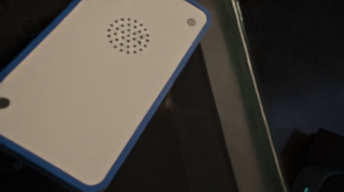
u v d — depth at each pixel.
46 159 0.158
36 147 0.159
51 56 0.179
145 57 0.192
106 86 0.179
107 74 0.182
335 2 1.221
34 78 0.172
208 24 0.212
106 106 0.175
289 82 1.183
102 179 0.160
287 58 1.191
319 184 0.927
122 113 0.175
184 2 0.215
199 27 0.210
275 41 1.195
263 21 1.201
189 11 0.213
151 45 0.196
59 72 0.176
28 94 0.168
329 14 1.215
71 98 0.172
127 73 0.185
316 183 0.943
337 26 1.212
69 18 0.190
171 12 0.209
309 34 1.204
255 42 1.191
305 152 1.110
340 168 1.027
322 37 1.205
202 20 0.212
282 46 1.195
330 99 1.184
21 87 0.169
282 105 1.173
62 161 0.159
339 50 1.204
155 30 0.201
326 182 0.914
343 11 1.219
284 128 1.165
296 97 1.179
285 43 1.196
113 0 0.202
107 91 0.178
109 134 0.169
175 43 0.201
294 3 1.213
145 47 0.195
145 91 0.183
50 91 0.171
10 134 0.159
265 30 1.198
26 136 0.160
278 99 1.174
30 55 0.176
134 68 0.187
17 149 0.157
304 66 1.191
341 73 1.195
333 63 1.198
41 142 0.160
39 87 0.171
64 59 0.180
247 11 1.201
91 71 0.181
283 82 1.182
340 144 1.034
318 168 1.007
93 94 0.176
